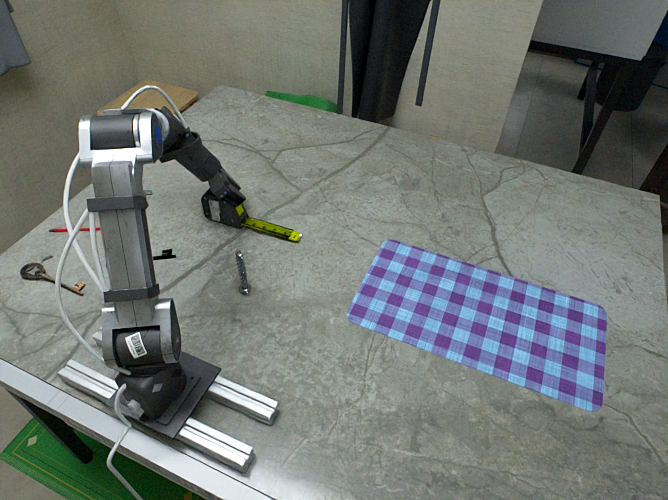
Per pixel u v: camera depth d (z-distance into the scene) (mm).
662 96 3079
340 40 1510
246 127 1336
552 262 999
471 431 744
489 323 885
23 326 862
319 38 1702
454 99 1649
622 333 877
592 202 1138
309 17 1664
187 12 1853
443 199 1135
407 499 673
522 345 853
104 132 607
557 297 931
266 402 739
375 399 778
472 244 1031
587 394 789
